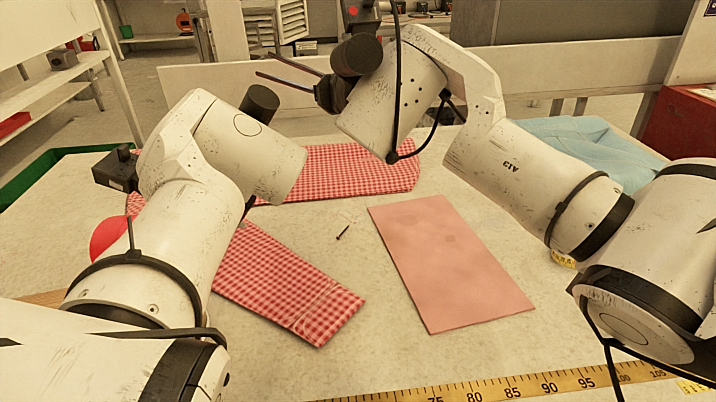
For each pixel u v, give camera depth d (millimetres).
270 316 619
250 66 1235
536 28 1316
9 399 135
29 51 1097
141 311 207
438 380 529
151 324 210
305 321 604
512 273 689
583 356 551
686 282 242
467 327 598
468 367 543
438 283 669
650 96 1494
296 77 1269
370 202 885
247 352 574
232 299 652
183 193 277
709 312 235
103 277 214
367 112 360
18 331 152
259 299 647
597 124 1142
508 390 513
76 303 207
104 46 1515
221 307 646
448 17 3315
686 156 1288
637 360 542
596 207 296
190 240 254
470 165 337
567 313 614
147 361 156
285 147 373
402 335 590
